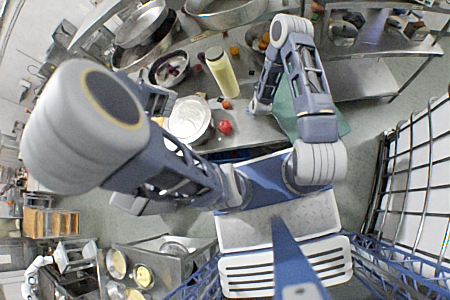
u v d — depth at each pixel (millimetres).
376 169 1078
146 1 2043
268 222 527
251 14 554
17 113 4460
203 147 1004
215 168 341
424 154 506
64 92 77
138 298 934
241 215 574
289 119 699
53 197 3750
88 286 2155
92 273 2268
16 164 3024
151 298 930
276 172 515
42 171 99
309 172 307
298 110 336
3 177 3881
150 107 303
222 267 505
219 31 702
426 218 403
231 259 499
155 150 156
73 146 91
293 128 684
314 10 784
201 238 1646
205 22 636
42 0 1629
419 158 550
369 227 958
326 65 1280
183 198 273
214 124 967
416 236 424
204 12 747
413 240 451
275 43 360
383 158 989
